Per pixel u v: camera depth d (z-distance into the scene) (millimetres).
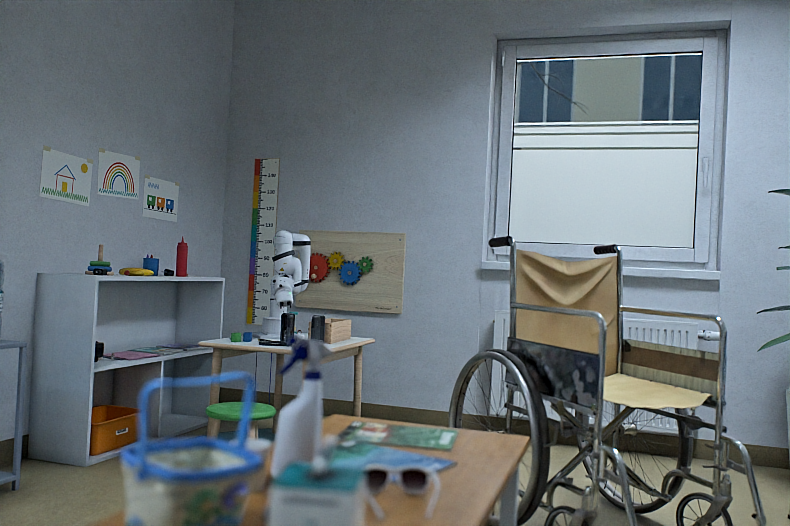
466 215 3961
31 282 2997
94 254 3348
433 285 4006
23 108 2918
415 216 4048
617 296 2711
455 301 3967
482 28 3961
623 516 2639
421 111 4053
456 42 4003
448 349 3971
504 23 3925
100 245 3162
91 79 3279
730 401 3542
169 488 991
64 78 3123
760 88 3538
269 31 4351
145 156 3671
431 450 1657
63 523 2298
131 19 3522
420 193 4042
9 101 2851
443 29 4027
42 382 3001
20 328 2953
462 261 3961
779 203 3500
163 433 3482
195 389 3905
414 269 4041
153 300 3757
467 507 1263
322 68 4241
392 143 4099
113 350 3476
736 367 3538
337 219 4188
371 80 4147
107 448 3095
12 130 2871
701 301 3593
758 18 3549
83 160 3251
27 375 2999
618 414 2491
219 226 4372
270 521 933
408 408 4027
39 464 2929
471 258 3946
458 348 3955
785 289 3483
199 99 4109
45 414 2992
